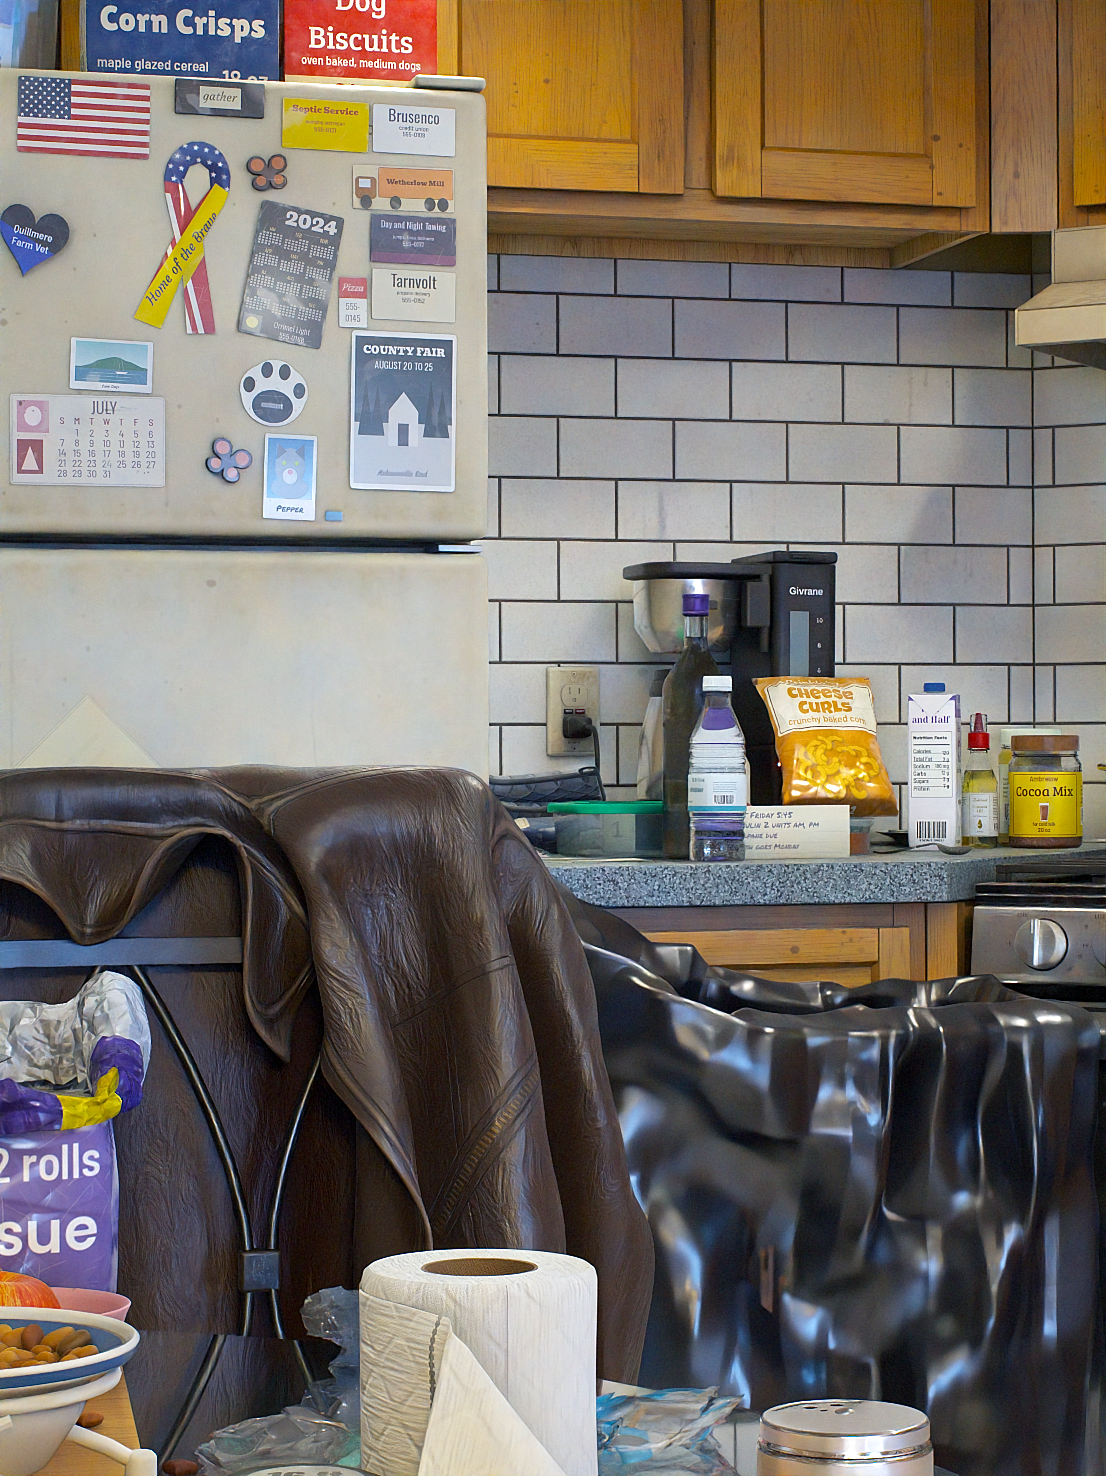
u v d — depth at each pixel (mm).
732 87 3769
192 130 3101
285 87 3127
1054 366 4198
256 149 3117
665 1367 3017
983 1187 3104
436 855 1947
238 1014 1992
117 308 3081
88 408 3071
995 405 4197
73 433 3067
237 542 3192
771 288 4118
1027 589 4207
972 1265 3081
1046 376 4201
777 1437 929
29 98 3059
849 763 3753
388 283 3149
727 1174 3060
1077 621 4178
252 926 1929
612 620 4059
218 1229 1983
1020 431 4206
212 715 3102
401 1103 1898
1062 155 3874
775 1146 3030
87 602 3072
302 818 1934
